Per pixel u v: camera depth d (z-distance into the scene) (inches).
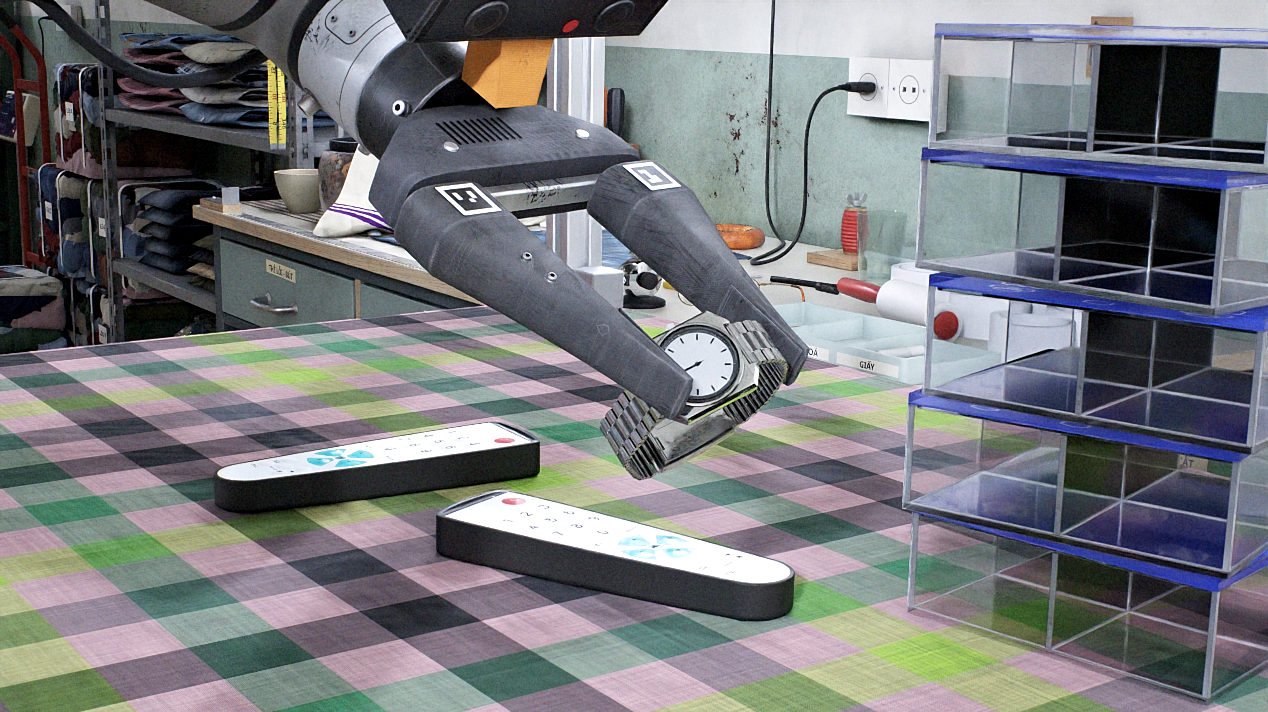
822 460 41.56
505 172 24.98
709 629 30.09
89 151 178.12
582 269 61.92
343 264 103.66
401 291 97.64
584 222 62.59
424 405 46.48
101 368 50.35
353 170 106.93
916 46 96.76
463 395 47.76
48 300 185.83
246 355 52.59
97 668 27.82
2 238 248.49
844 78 101.99
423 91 25.41
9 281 183.61
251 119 147.91
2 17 197.78
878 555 34.37
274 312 109.54
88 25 217.90
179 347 53.60
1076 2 87.05
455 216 23.16
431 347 54.35
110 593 31.34
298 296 109.37
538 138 25.89
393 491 37.71
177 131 147.26
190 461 40.40
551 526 33.17
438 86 25.39
